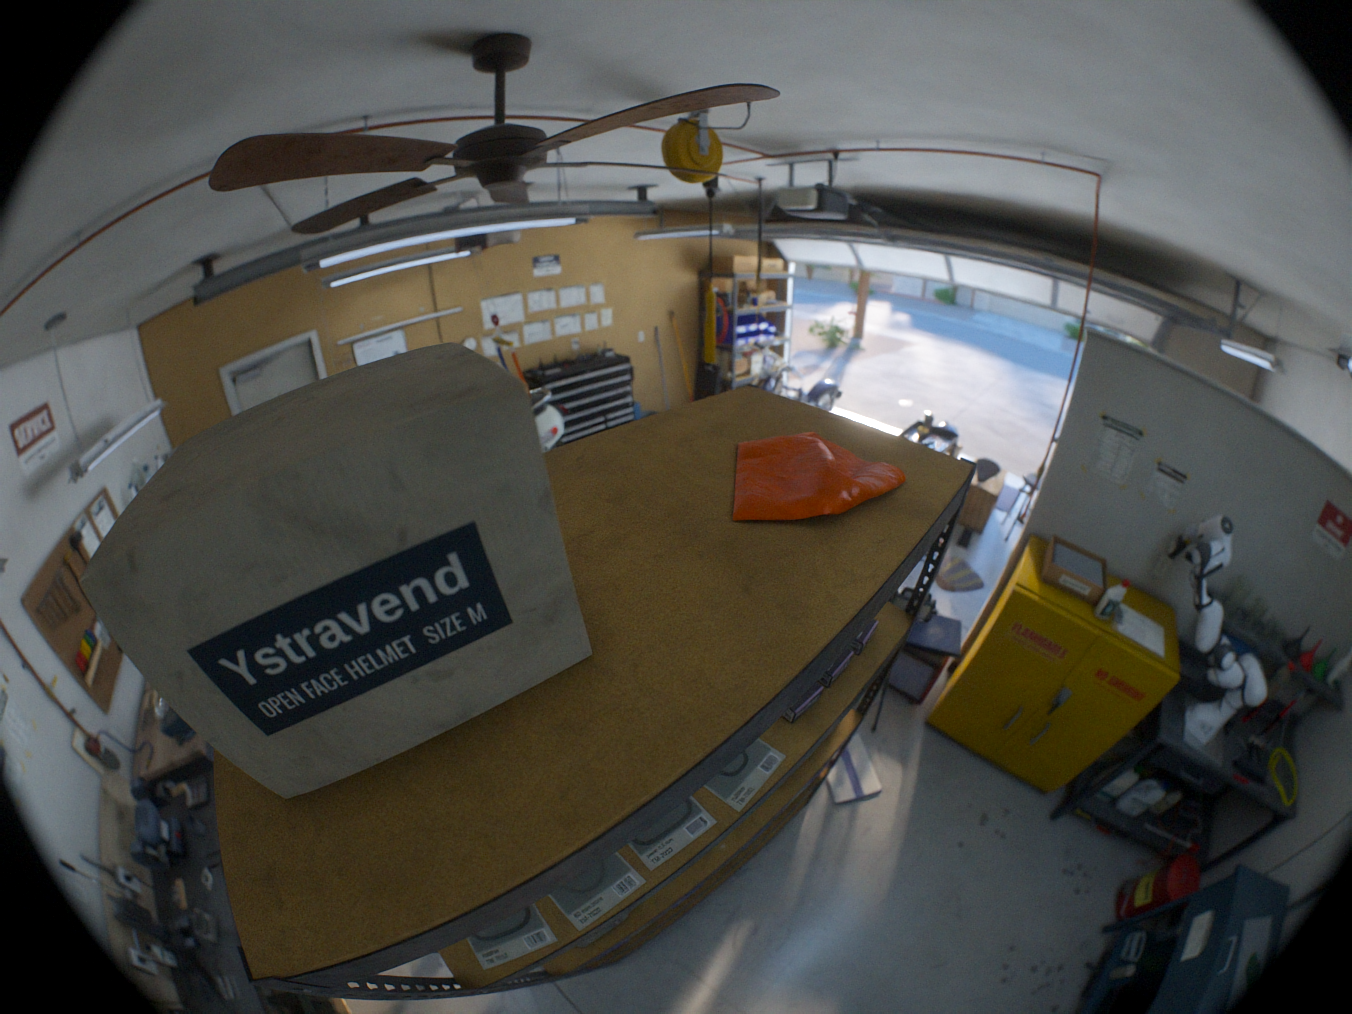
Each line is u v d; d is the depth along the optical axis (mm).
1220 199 365
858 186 2345
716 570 497
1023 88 505
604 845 261
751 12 486
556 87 830
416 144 450
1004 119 724
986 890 1080
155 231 429
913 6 355
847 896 1234
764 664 381
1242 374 1641
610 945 630
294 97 369
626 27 544
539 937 377
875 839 1457
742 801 604
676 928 1163
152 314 1192
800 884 1318
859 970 907
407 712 268
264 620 170
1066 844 1115
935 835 1407
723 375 5497
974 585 2865
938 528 631
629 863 507
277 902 112
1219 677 632
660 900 749
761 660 385
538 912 415
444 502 239
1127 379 1086
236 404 2146
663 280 4732
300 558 182
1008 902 982
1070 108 484
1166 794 863
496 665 315
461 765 277
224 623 149
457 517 249
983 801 1495
